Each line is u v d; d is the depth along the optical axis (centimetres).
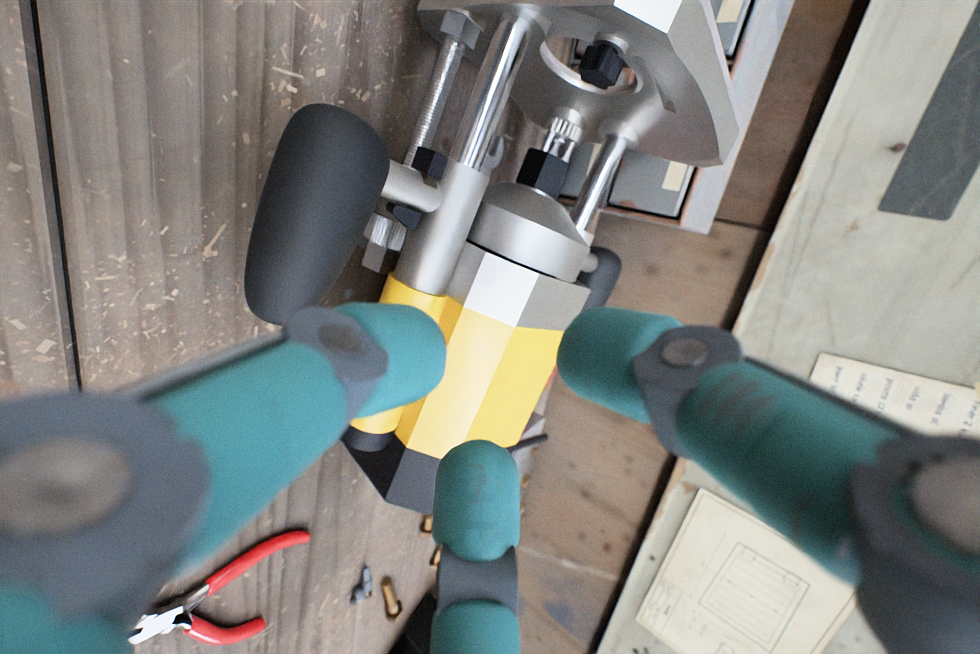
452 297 22.3
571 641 75.1
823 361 46.0
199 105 16.9
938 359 40.8
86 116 14.4
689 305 55.7
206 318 20.0
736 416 5.0
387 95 23.8
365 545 38.2
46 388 16.0
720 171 40.6
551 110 30.9
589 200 30.0
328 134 14.3
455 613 7.6
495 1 18.2
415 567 48.6
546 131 31.7
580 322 8.0
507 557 8.4
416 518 44.6
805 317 46.6
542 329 24.5
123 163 15.6
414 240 20.7
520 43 18.9
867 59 40.9
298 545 30.8
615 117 28.2
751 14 29.4
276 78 18.9
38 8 13.0
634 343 6.8
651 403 6.4
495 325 22.1
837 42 43.6
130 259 16.8
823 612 49.2
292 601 32.5
